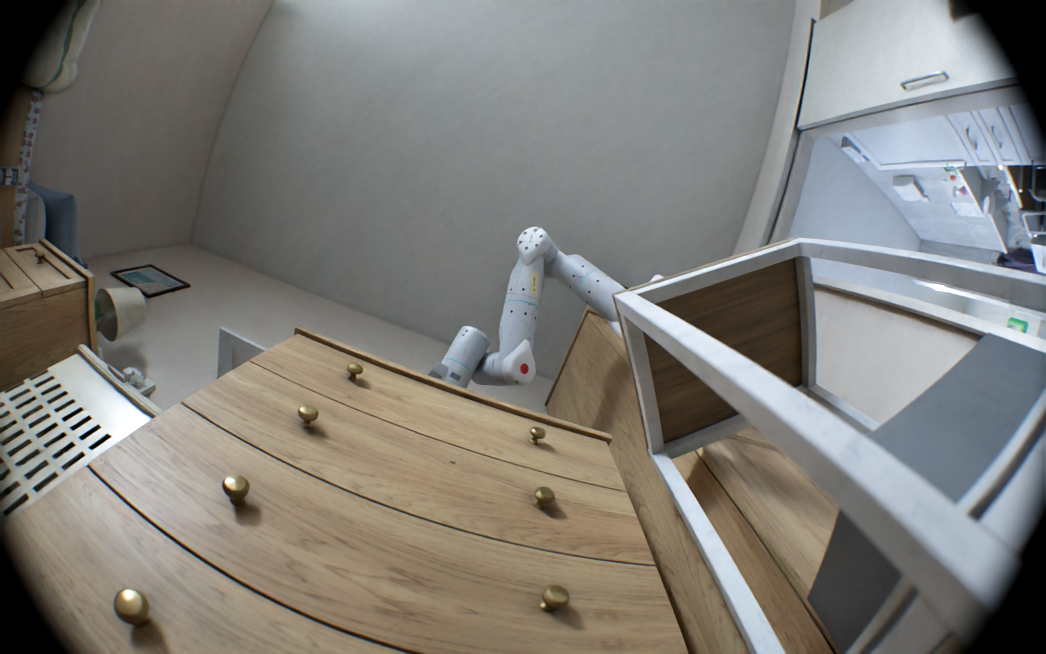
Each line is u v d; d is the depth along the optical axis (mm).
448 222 2196
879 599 123
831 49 1267
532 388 2196
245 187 2081
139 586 148
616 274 2287
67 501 148
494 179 2130
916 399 162
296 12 1722
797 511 493
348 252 2232
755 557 393
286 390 548
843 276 2280
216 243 2179
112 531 169
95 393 369
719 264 531
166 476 271
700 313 560
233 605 197
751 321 564
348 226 2187
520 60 1921
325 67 1880
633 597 387
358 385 667
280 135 1997
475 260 2259
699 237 2222
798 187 1730
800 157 1678
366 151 2062
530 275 1052
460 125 2036
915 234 2152
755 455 712
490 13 1818
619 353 1254
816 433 144
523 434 733
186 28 1125
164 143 1483
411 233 2209
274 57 1820
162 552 194
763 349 578
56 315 386
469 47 1889
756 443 786
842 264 2254
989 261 1316
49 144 630
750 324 566
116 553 155
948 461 106
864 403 963
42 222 496
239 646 165
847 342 1135
